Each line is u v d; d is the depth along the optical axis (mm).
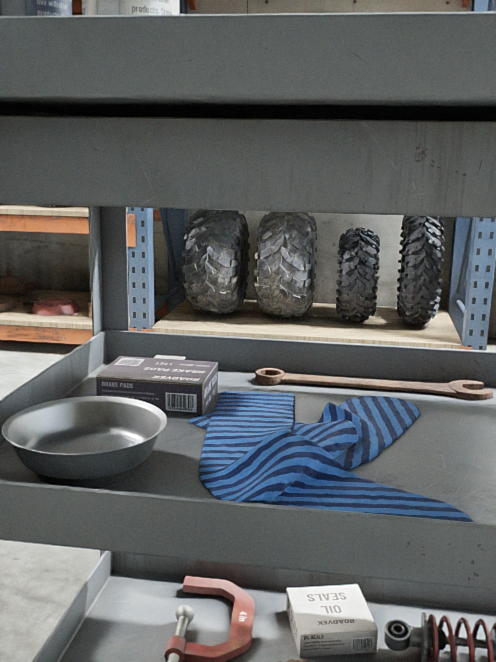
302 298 2513
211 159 463
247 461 596
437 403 788
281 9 2727
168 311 2981
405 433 703
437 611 915
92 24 416
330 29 398
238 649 824
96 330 890
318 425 672
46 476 581
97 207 871
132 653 829
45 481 583
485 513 550
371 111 527
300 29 400
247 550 479
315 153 452
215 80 413
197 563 967
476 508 557
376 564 467
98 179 477
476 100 396
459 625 835
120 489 578
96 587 928
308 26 399
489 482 602
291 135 452
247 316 2678
